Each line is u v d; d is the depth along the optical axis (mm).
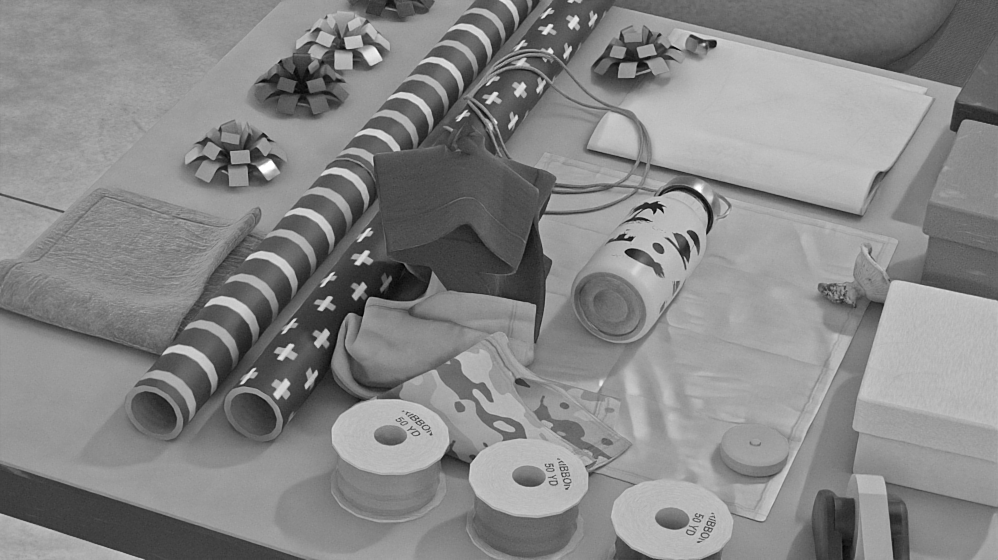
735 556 1700
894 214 2076
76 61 3626
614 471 1769
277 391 1758
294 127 2140
